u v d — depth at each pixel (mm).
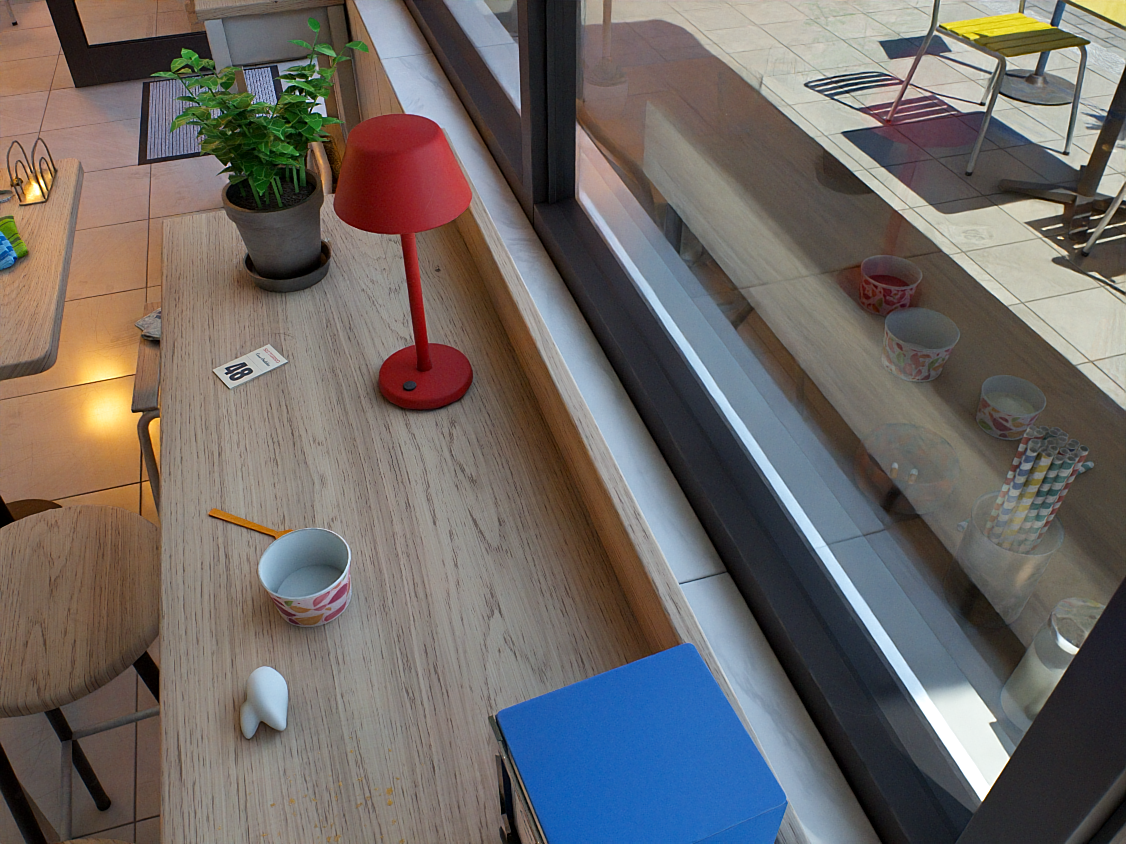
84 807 1704
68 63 4077
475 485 847
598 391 1077
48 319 1575
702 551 900
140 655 1090
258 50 2314
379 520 817
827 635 784
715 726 503
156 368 1960
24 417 2510
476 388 948
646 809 469
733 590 865
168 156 3641
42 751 1787
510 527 810
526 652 716
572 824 464
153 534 1204
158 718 1841
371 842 607
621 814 467
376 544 796
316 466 867
